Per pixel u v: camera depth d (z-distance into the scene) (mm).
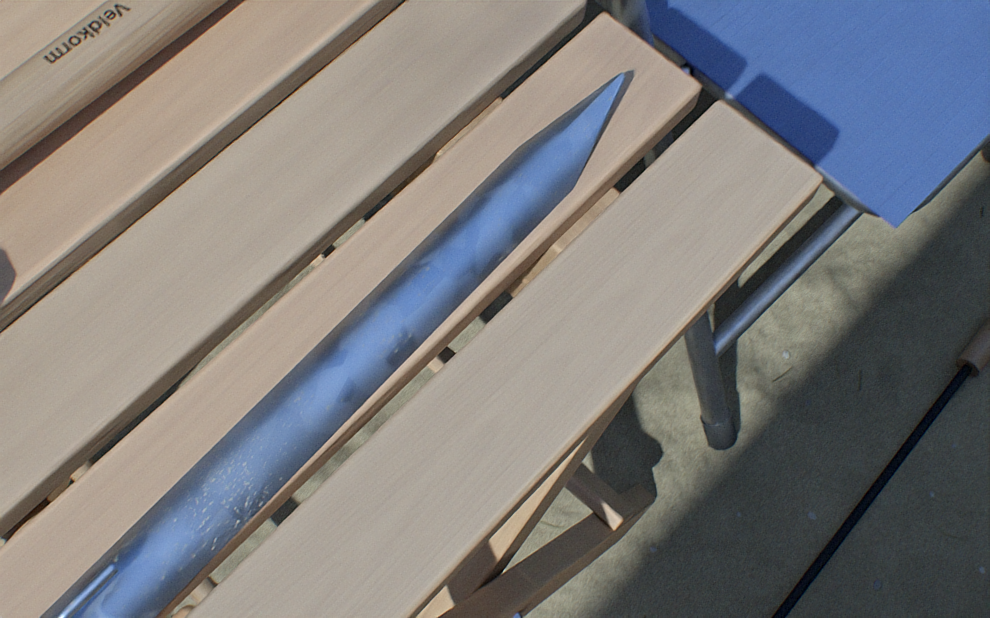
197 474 445
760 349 946
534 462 459
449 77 526
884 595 874
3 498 444
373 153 509
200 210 494
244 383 466
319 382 452
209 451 454
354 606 435
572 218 510
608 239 498
